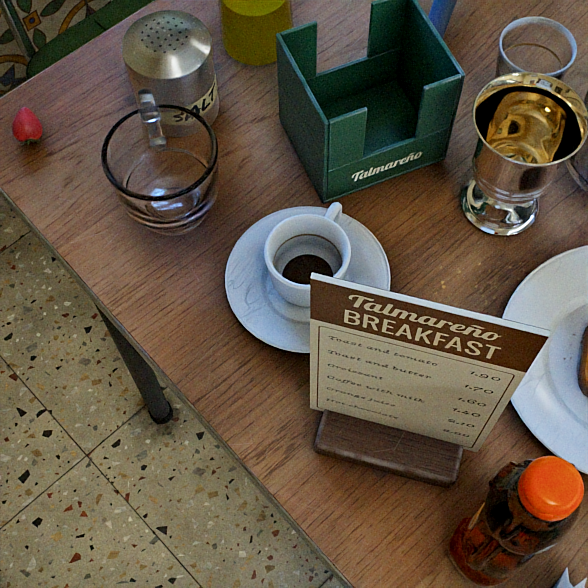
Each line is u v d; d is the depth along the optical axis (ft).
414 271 2.222
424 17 2.141
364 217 2.293
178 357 2.124
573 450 1.954
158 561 4.289
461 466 1.999
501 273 2.217
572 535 1.929
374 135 2.391
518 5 2.613
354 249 2.208
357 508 1.959
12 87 4.756
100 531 4.355
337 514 1.954
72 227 2.288
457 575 1.894
